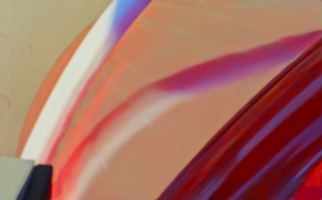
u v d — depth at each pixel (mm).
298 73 80
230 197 78
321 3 133
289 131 78
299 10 135
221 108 116
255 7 152
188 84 135
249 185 78
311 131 78
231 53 134
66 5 236
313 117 78
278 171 78
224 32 147
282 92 80
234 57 131
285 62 115
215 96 122
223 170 78
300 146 78
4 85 236
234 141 79
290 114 79
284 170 78
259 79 116
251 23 143
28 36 235
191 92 130
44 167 101
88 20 239
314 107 78
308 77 80
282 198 79
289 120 78
